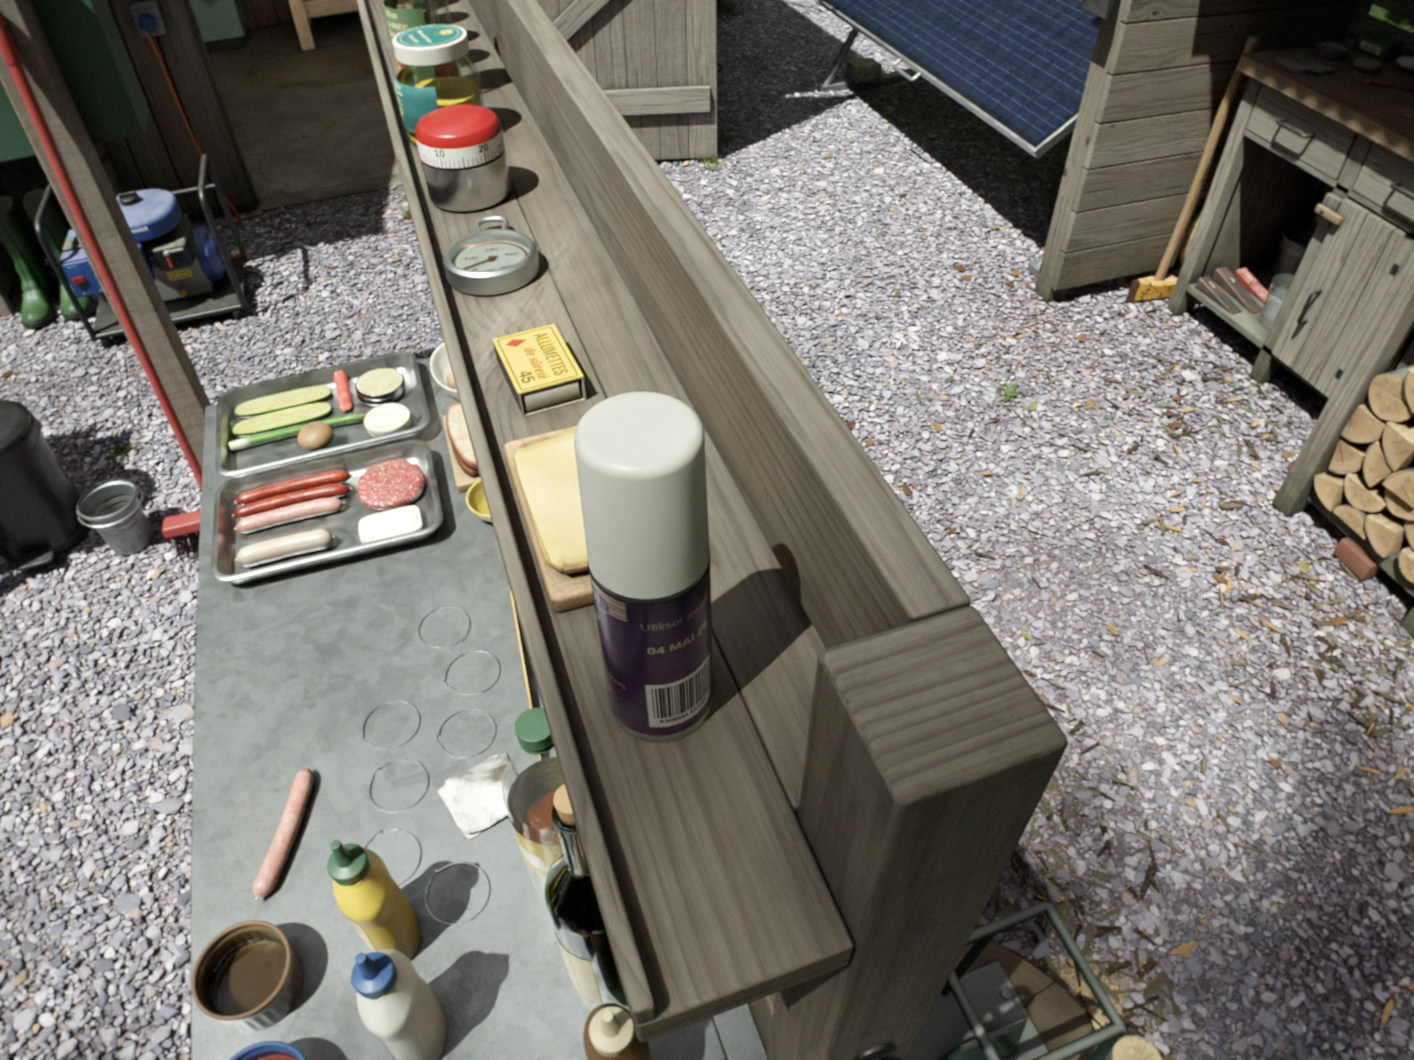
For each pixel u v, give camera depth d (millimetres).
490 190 683
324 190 3874
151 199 3004
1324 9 2715
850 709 270
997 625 2232
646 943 320
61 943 1719
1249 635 2205
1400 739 2003
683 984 311
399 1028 726
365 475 1321
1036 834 1858
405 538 1221
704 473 296
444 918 901
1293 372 2747
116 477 2642
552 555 425
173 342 2194
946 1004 1349
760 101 4489
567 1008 843
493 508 451
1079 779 1948
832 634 368
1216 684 2102
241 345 3103
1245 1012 1611
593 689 394
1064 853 1831
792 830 349
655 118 3855
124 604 2319
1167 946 1697
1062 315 3167
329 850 951
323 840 958
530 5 722
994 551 2415
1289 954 1680
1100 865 1809
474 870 936
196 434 2364
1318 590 2297
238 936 856
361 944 883
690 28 3611
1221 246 3014
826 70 4737
